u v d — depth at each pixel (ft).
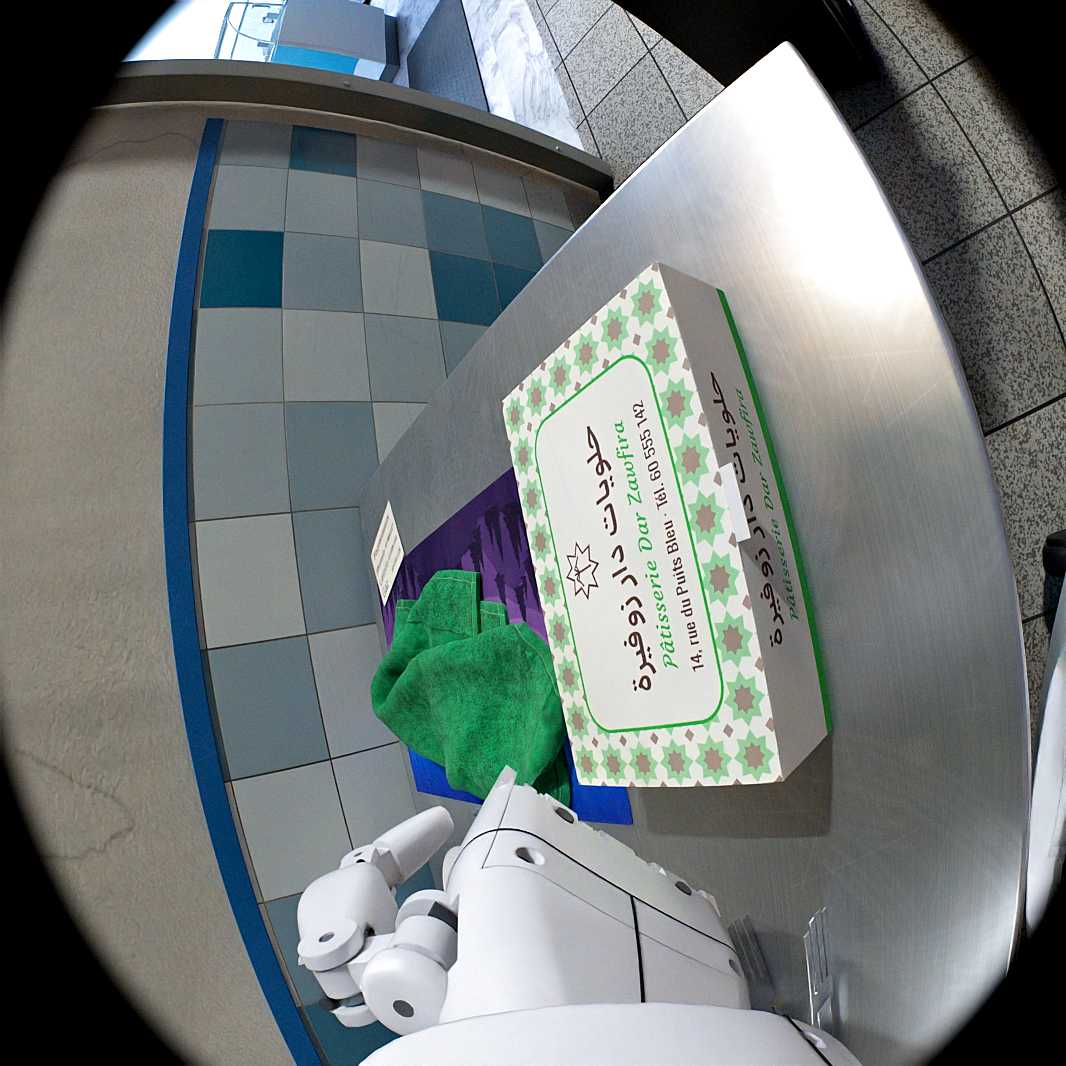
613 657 0.911
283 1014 1.570
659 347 0.788
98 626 1.594
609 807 1.223
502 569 1.506
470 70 6.247
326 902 0.328
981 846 0.541
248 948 1.601
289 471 2.332
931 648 0.645
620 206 1.071
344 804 2.106
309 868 1.914
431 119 3.338
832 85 2.612
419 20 7.789
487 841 0.343
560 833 0.387
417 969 0.231
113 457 1.774
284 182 2.600
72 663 1.468
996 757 0.542
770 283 0.823
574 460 0.956
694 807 1.023
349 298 2.739
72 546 1.569
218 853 1.672
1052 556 1.702
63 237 1.622
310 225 2.666
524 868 0.308
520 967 0.225
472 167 3.630
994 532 0.558
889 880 0.672
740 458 0.771
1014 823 0.498
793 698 0.717
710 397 0.761
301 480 2.362
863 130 2.595
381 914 0.339
